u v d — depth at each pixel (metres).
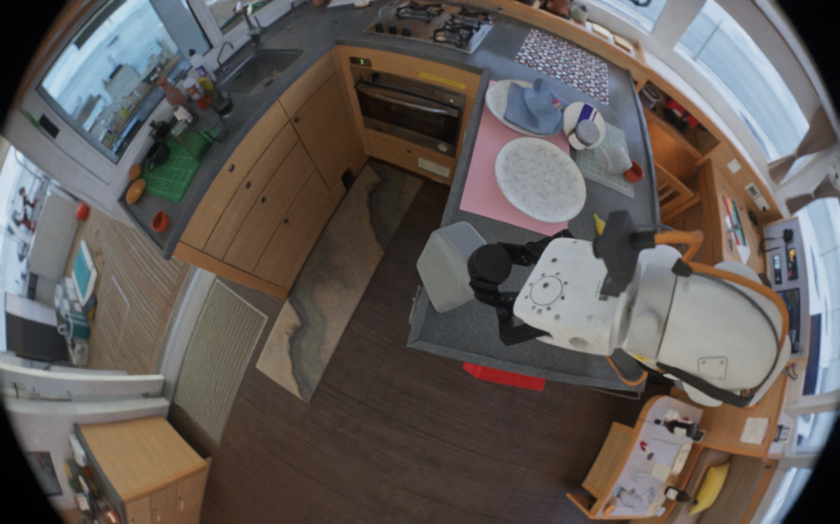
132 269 1.527
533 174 0.646
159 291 1.484
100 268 1.524
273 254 1.212
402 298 1.497
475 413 1.332
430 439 1.294
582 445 1.251
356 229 1.595
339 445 1.275
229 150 0.692
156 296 1.472
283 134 0.913
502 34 0.858
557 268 0.233
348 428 1.304
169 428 1.111
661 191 1.368
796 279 0.425
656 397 0.984
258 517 1.079
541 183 0.640
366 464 1.247
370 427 1.309
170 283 1.502
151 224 0.630
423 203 1.647
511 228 0.618
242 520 1.051
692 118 0.880
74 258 1.555
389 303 1.490
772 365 0.059
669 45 0.740
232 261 0.944
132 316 1.418
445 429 1.309
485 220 0.623
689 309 0.121
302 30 0.891
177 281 1.507
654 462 0.852
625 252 0.140
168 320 1.429
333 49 0.875
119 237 1.613
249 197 0.900
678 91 0.744
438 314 0.567
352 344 1.430
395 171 1.700
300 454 1.247
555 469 1.217
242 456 1.212
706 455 0.775
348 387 1.367
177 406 1.263
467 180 0.648
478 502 1.176
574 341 0.207
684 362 0.123
